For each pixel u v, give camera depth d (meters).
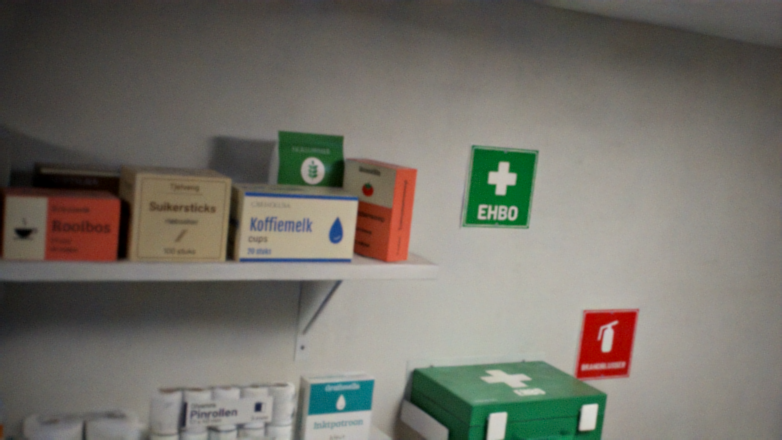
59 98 1.410
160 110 1.487
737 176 2.166
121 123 1.461
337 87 1.630
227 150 1.553
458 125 1.767
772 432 2.403
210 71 1.515
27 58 1.378
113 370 1.526
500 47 1.781
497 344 1.909
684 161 2.074
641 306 2.090
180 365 1.582
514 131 1.833
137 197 1.271
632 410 2.136
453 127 1.762
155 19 1.458
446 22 1.713
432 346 1.830
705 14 1.557
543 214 1.906
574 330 2.005
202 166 1.537
